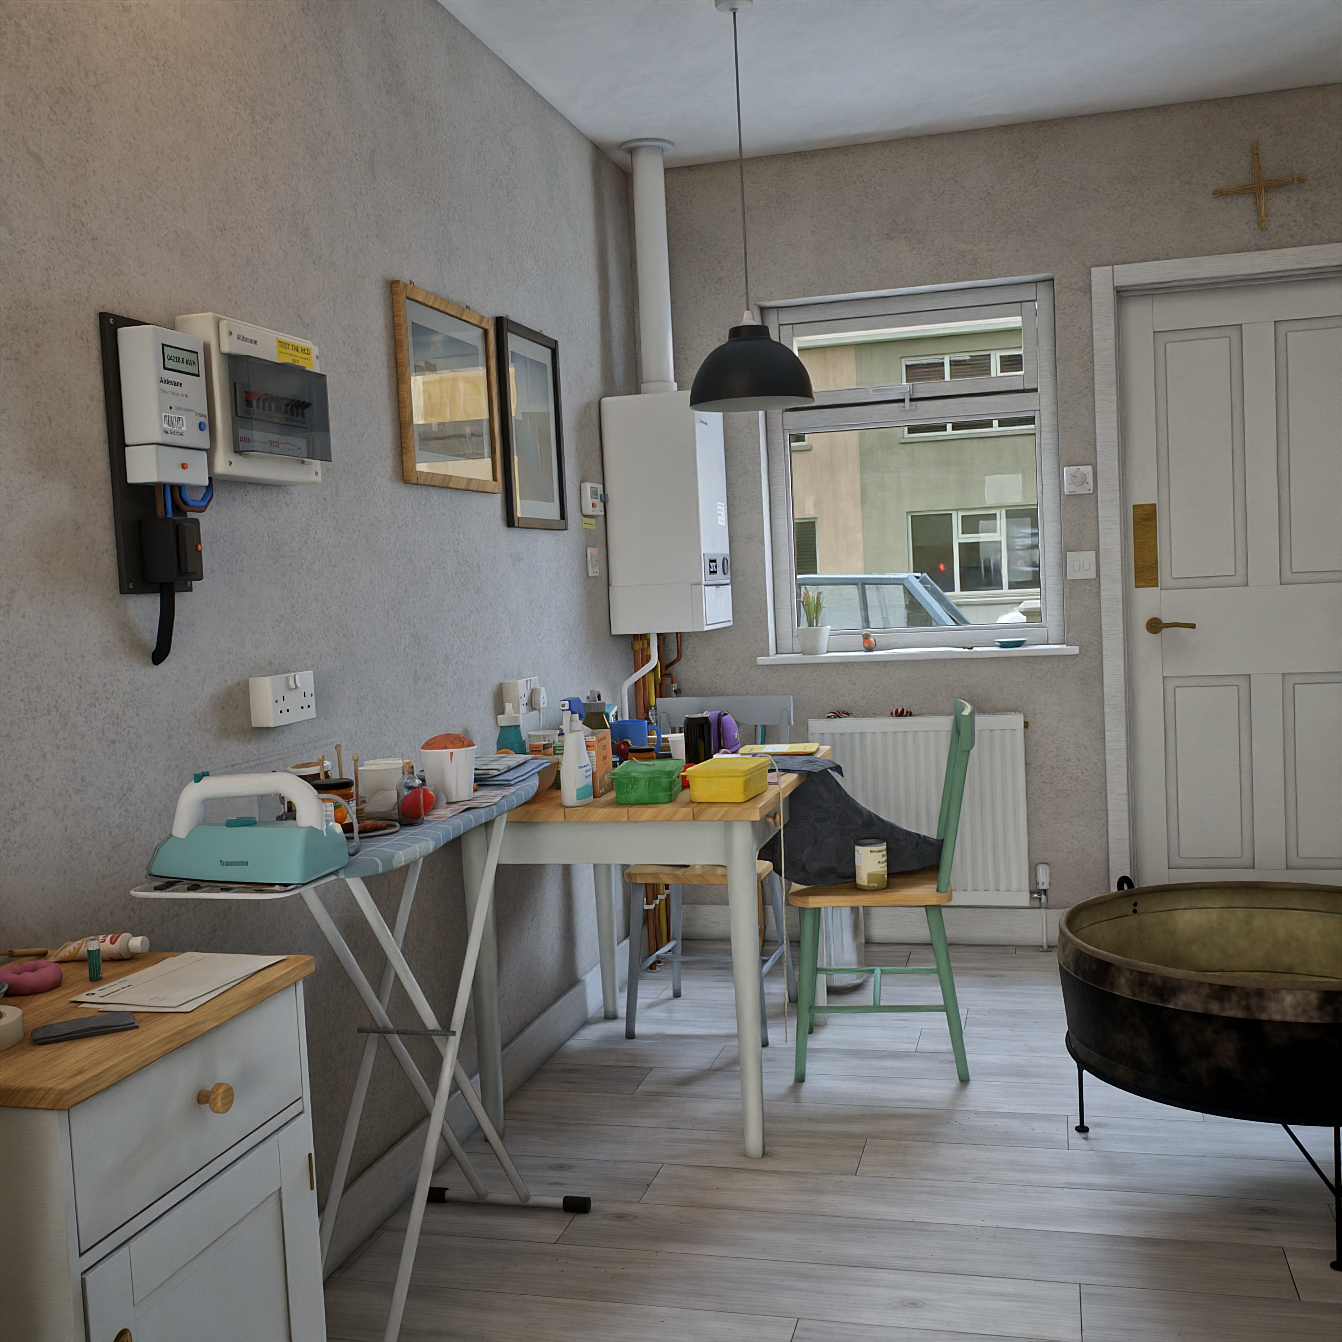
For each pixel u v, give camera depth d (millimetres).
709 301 4724
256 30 2521
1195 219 4324
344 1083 2709
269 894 1858
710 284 4718
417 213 3149
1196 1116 3142
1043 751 4558
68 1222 1361
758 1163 3009
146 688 2157
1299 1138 2998
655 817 2999
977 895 4542
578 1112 3350
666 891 4706
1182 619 4493
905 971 3764
